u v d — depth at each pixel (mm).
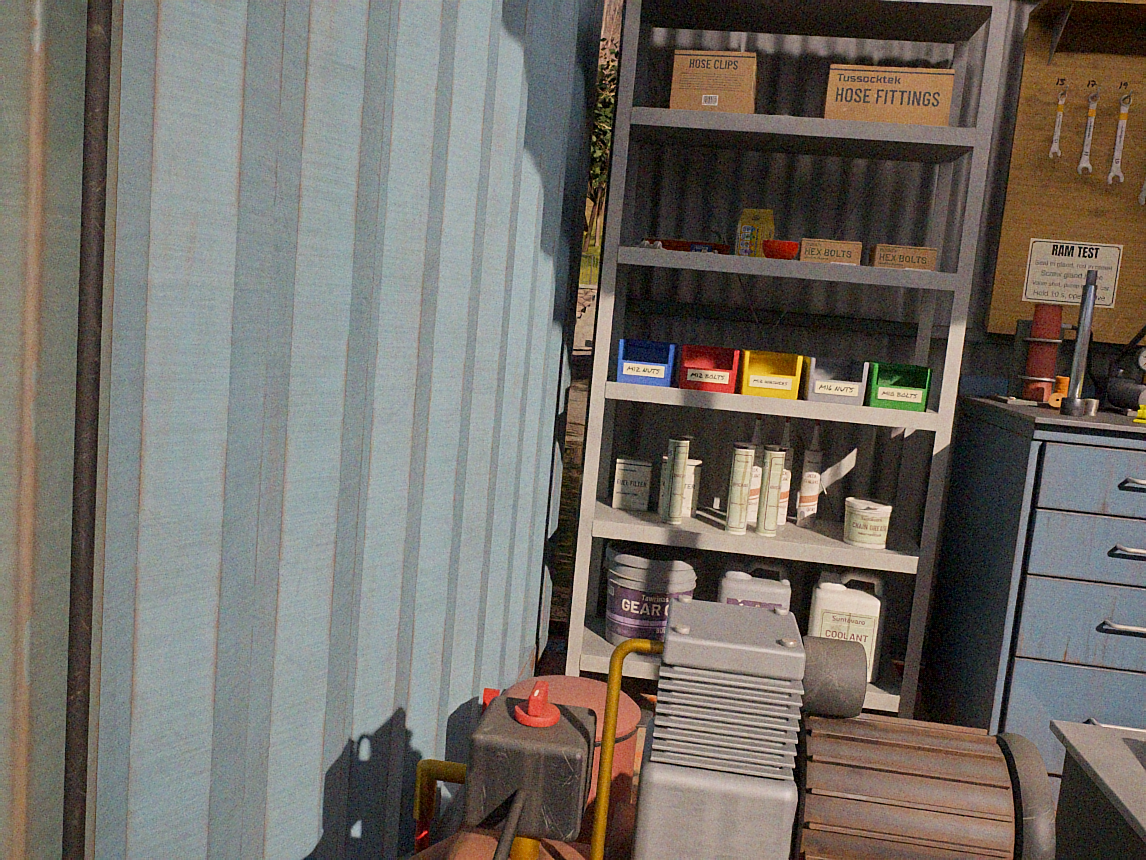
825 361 2747
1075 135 2732
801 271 2484
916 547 2681
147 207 764
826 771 716
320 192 1058
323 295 1081
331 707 1190
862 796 701
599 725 1667
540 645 2946
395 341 1356
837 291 2939
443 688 1765
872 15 2582
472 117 1603
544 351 2491
